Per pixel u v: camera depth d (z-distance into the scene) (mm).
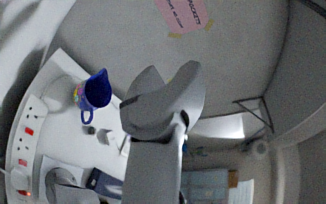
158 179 83
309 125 377
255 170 1706
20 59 83
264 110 417
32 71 211
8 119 104
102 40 266
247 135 1123
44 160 141
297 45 106
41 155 145
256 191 1392
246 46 237
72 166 215
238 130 925
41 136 161
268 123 377
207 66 336
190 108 134
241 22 181
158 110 107
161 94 117
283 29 131
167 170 90
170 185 84
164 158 95
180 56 315
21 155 78
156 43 281
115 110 459
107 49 297
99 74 276
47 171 137
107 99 305
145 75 162
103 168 332
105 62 345
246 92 421
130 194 76
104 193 257
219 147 1910
